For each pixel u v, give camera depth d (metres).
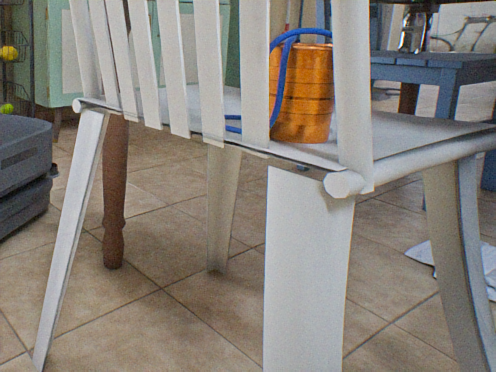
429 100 3.371
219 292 0.916
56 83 1.894
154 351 0.752
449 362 0.793
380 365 0.760
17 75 2.146
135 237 1.130
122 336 0.783
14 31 1.967
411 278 1.008
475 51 7.708
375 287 0.963
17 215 1.092
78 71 1.949
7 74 2.183
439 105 1.308
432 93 3.720
